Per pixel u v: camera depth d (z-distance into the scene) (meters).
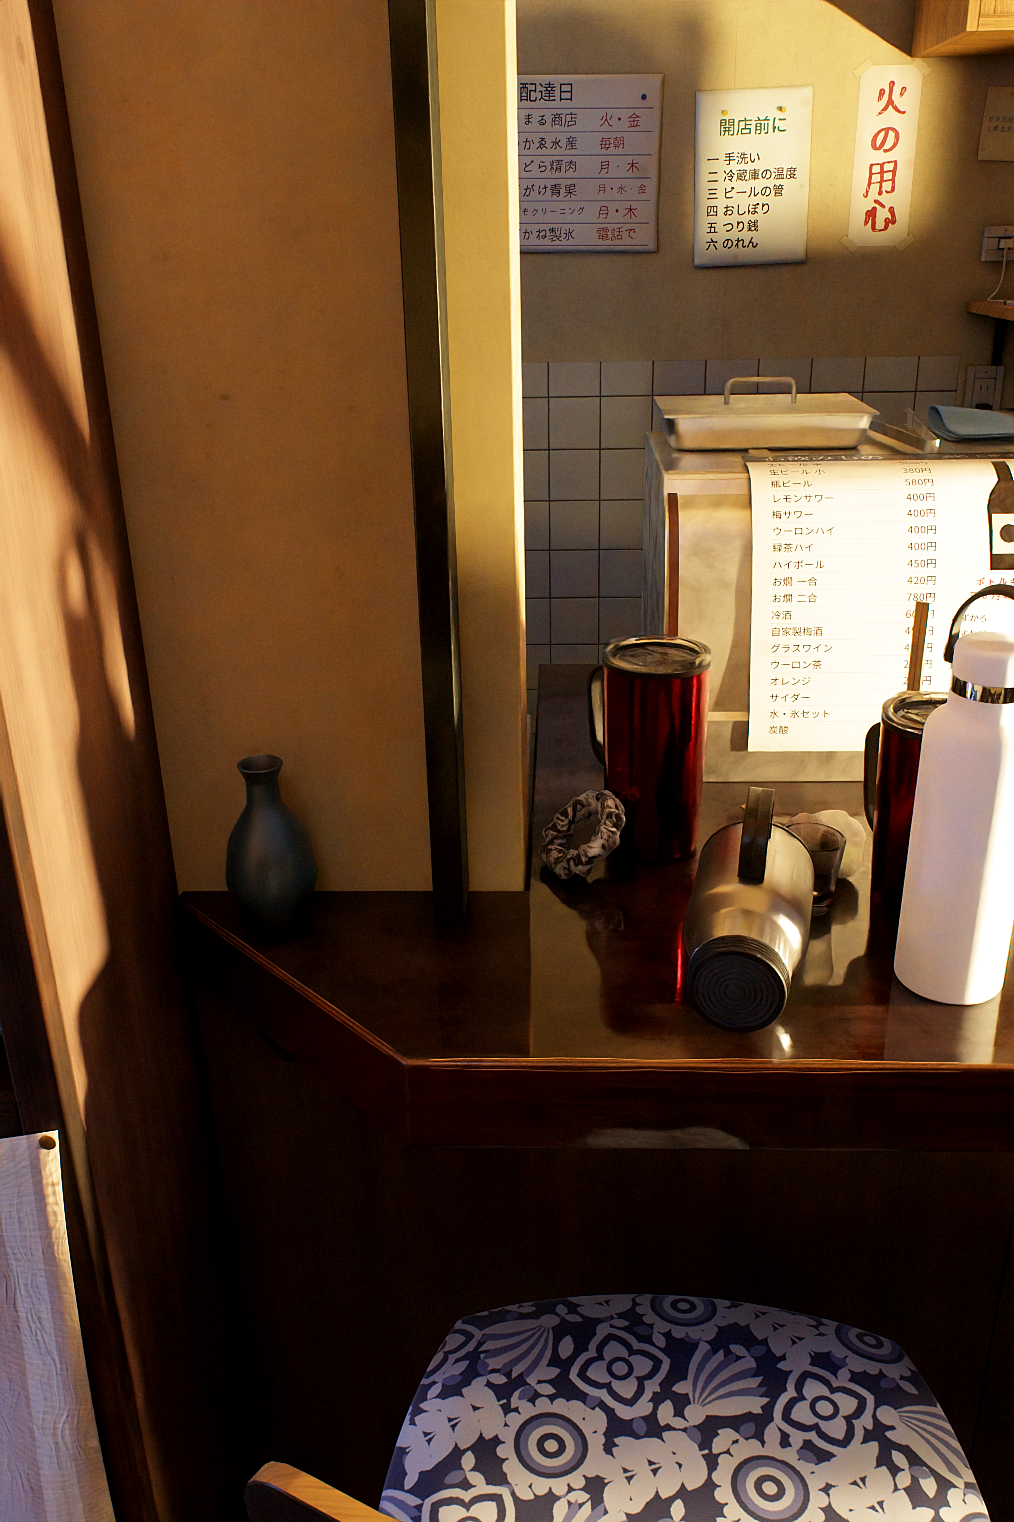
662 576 1.168
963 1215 1.103
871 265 2.348
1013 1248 1.115
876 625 1.140
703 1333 0.945
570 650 2.666
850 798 1.151
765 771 1.183
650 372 2.438
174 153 0.804
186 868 1.010
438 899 0.944
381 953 0.920
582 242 2.348
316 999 0.868
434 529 0.833
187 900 0.999
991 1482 1.232
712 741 1.173
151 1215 0.947
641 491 2.529
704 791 1.171
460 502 0.886
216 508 0.894
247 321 0.843
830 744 1.165
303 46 0.778
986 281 2.351
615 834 0.998
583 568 2.595
